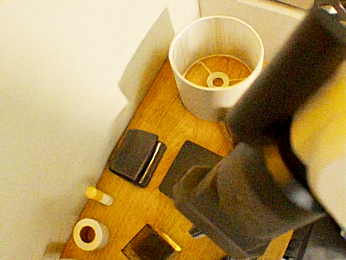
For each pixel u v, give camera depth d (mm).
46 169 479
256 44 627
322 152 124
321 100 153
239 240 260
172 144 680
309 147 149
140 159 599
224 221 258
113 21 518
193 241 580
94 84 536
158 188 604
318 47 129
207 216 270
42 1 348
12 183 405
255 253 269
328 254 1001
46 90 422
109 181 662
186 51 707
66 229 598
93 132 588
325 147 122
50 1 362
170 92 741
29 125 410
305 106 172
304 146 150
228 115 196
